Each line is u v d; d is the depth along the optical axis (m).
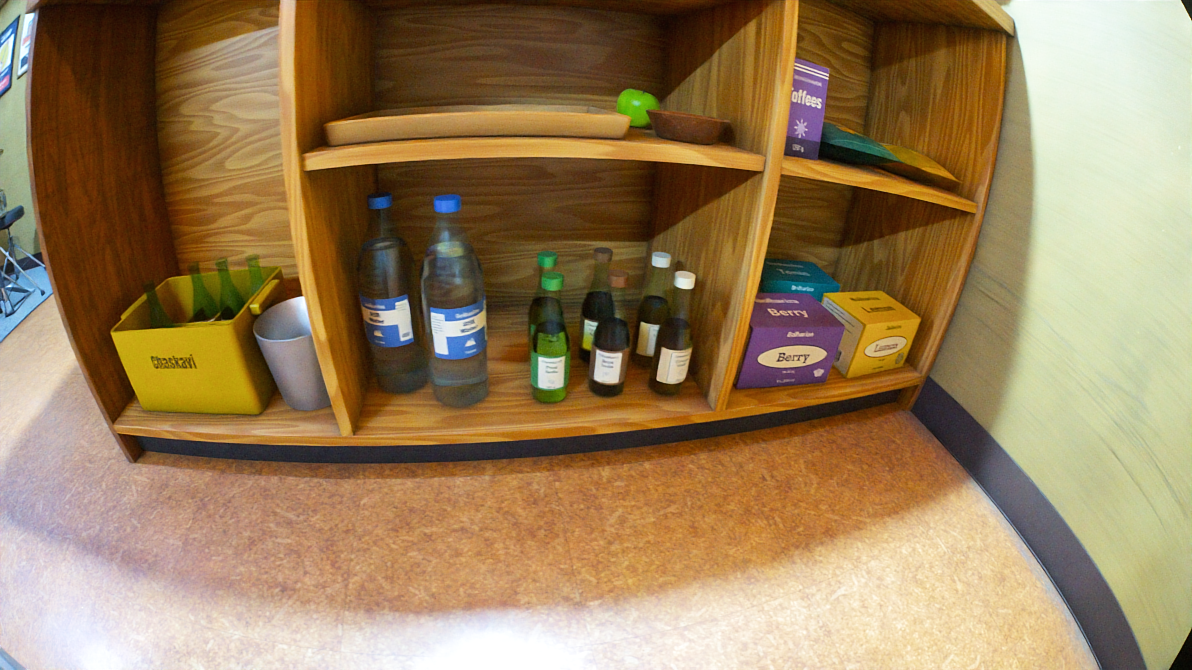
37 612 0.186
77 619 0.243
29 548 0.271
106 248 0.513
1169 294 0.198
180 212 0.728
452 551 0.565
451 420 0.662
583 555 0.577
